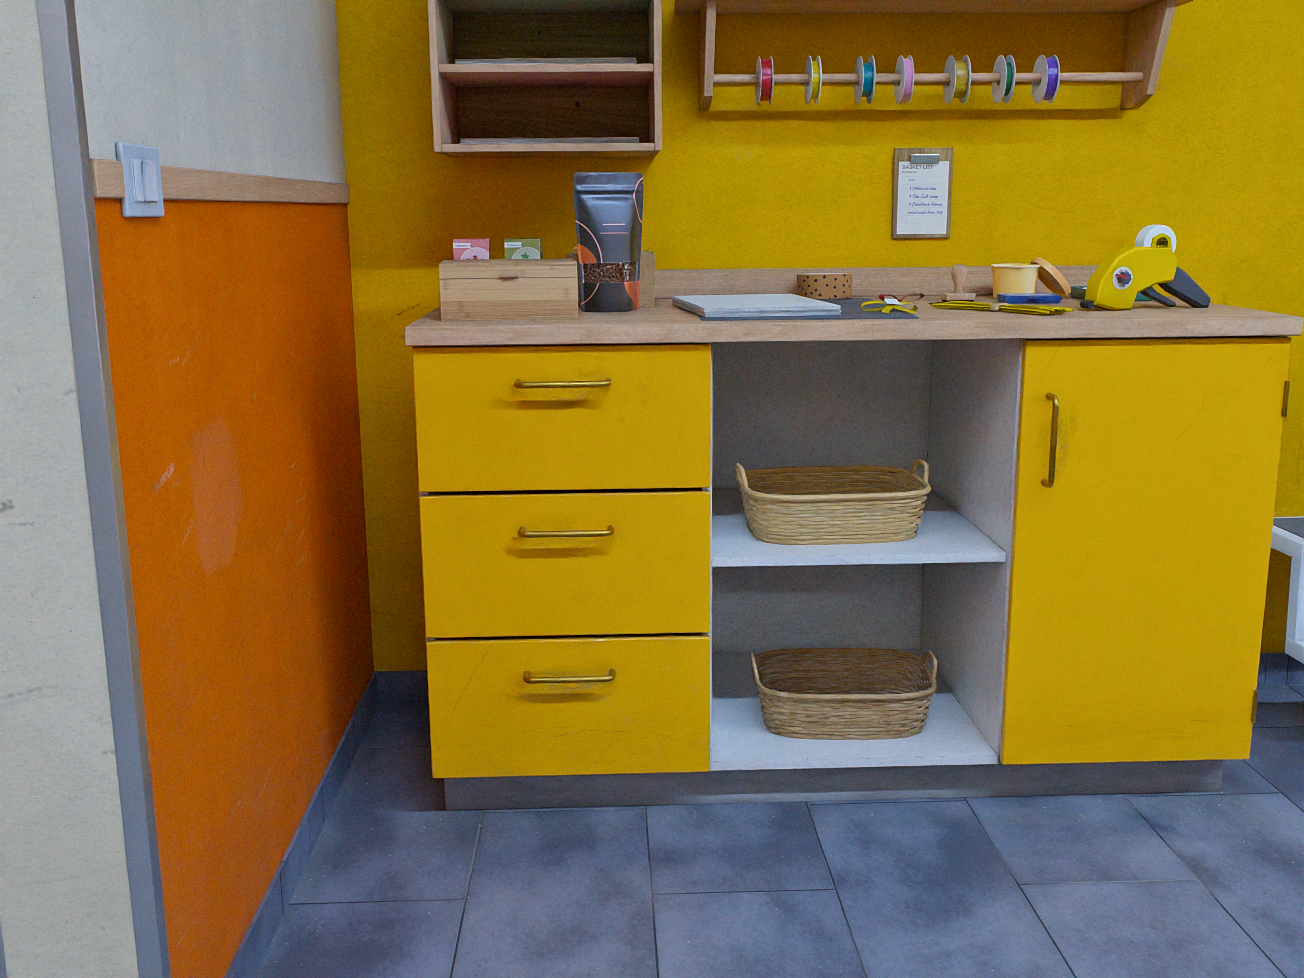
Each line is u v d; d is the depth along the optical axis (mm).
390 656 2831
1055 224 2682
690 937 1925
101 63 1335
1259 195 2685
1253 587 2232
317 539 2300
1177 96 2635
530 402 2113
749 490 2292
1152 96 2633
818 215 2659
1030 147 2646
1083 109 2633
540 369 2102
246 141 1878
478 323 2111
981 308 2286
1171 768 2376
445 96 2395
